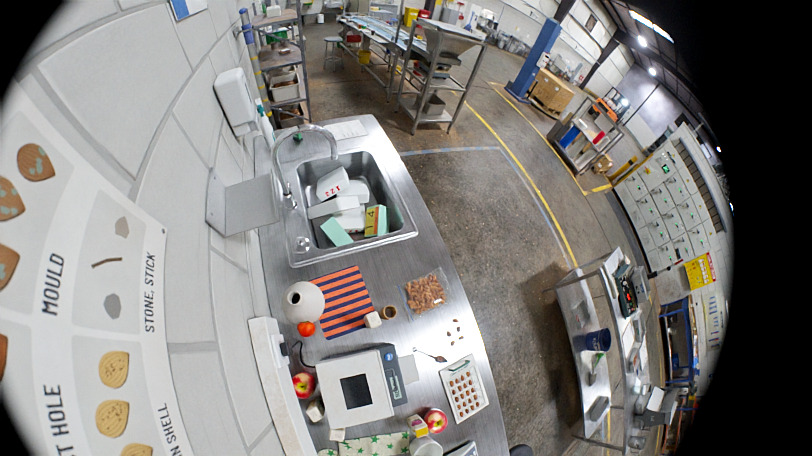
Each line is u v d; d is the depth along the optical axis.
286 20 0.976
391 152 0.969
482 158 2.305
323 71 3.060
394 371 0.541
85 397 0.054
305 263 0.737
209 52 0.407
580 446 0.896
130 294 0.148
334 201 0.761
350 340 0.649
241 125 0.619
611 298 0.862
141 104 0.174
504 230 1.902
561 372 1.324
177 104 0.277
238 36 0.703
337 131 1.011
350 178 1.105
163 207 0.243
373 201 1.054
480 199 2.032
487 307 1.596
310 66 3.171
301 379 0.533
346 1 4.619
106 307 0.111
